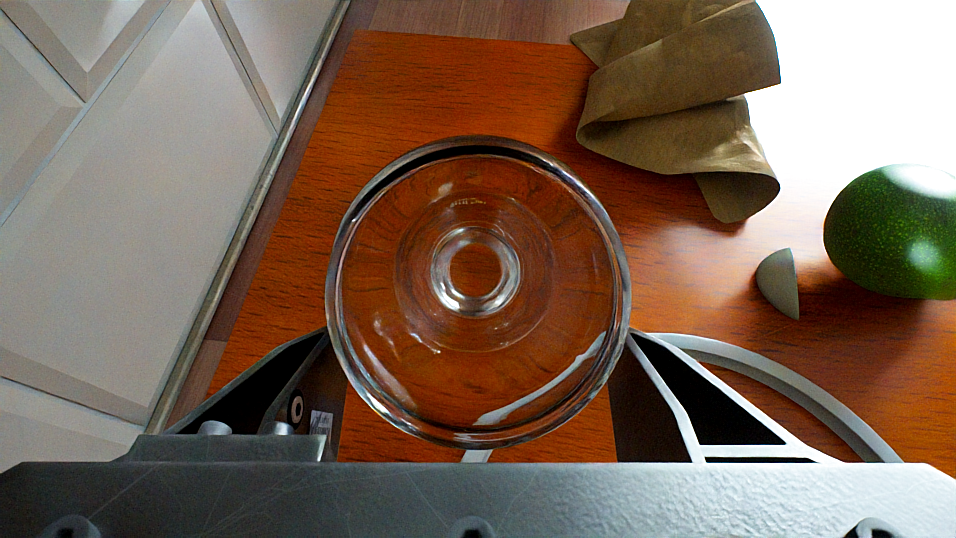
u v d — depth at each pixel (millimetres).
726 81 288
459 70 380
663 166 316
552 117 353
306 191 320
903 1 424
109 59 196
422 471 51
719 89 293
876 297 279
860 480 50
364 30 406
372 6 424
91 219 195
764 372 248
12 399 172
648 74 299
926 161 330
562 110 357
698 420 107
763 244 297
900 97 362
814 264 290
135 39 210
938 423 243
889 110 355
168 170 234
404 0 429
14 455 174
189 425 93
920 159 331
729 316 273
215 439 58
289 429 61
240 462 52
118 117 203
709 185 315
